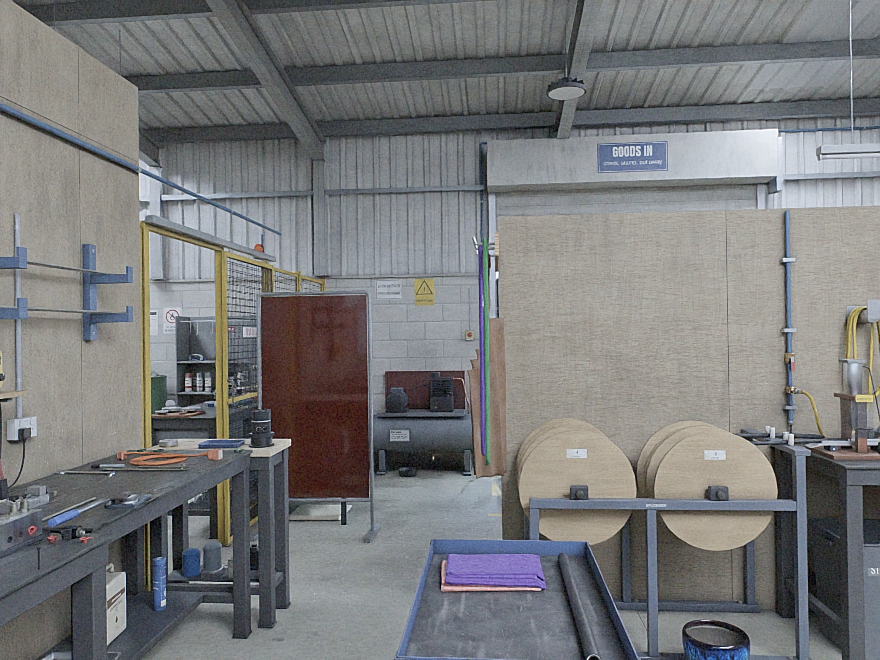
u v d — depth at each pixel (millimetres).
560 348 3507
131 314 2983
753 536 2867
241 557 3169
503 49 5847
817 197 6884
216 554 3404
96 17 5162
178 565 3553
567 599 1583
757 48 5767
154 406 7016
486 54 5966
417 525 4987
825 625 3095
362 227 7302
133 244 3398
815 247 3395
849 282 3380
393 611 3447
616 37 5711
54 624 2752
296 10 5060
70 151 2902
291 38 5721
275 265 7390
